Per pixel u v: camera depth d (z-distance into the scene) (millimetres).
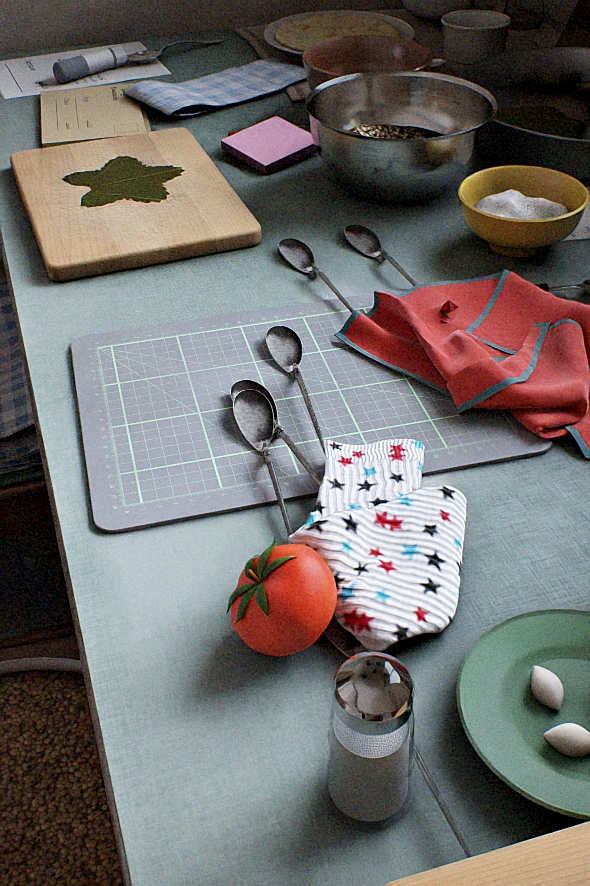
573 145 928
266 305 774
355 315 721
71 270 802
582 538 565
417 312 744
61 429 653
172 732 467
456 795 439
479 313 755
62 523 581
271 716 473
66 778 758
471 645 505
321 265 824
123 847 423
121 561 556
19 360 1171
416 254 836
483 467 616
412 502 550
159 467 615
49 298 787
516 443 629
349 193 933
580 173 945
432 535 533
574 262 821
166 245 822
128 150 982
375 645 487
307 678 491
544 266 817
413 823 429
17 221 896
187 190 906
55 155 975
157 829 428
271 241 859
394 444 605
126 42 1312
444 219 887
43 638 1236
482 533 570
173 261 833
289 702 479
